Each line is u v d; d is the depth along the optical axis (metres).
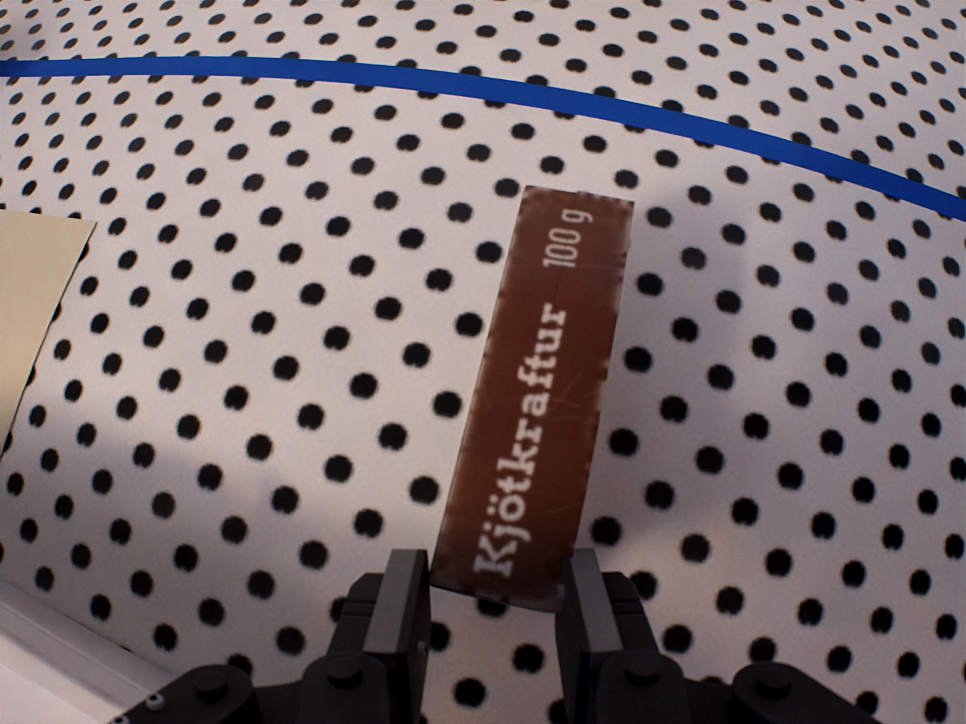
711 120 0.234
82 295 0.221
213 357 0.209
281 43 0.261
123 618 0.179
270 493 0.192
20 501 0.193
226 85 0.254
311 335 0.210
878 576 0.173
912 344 0.199
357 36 0.259
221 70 0.257
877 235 0.214
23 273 0.226
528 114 0.238
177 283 0.220
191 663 0.174
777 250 0.213
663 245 0.215
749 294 0.208
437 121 0.238
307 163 0.235
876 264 0.210
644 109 0.236
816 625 0.170
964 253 0.210
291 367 0.206
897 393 0.193
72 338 0.215
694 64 0.245
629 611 0.110
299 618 0.179
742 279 0.210
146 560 0.186
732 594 0.175
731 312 0.206
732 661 0.168
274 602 0.180
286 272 0.218
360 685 0.083
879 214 0.217
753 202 0.220
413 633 0.103
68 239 0.229
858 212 0.218
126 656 0.165
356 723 0.076
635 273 0.212
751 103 0.237
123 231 0.230
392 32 0.258
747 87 0.240
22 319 0.218
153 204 0.233
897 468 0.184
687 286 0.210
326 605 0.180
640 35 0.252
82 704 0.106
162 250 0.225
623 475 0.189
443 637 0.176
